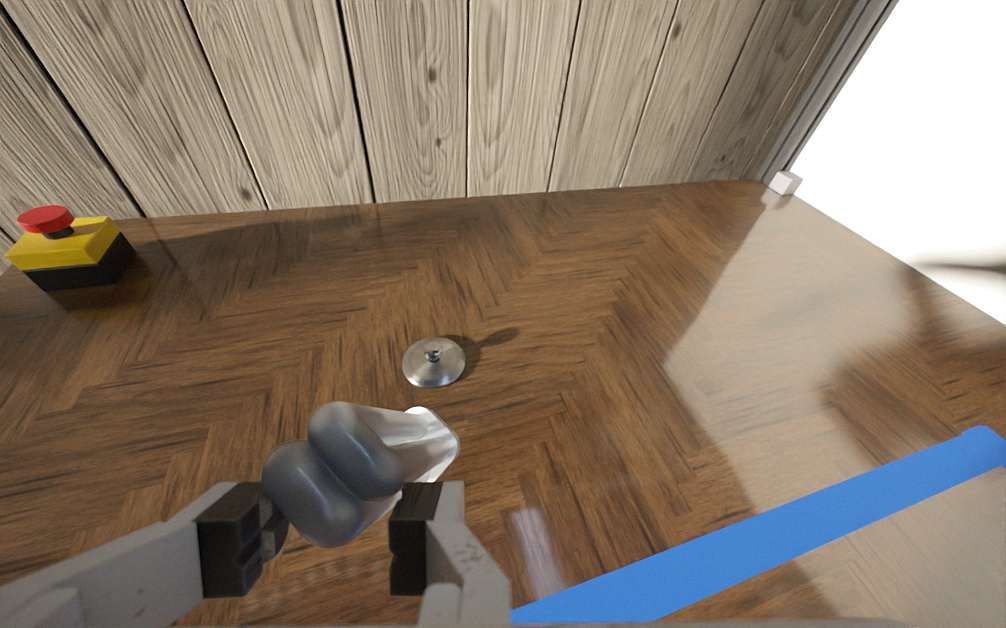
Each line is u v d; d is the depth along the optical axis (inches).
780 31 29.74
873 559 12.25
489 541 11.57
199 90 21.63
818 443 15.11
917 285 23.92
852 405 16.63
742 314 20.29
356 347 16.29
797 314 20.73
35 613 2.15
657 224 26.25
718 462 14.12
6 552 10.28
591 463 13.62
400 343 16.68
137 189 24.12
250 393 14.29
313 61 22.21
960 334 20.85
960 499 14.00
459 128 27.53
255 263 19.47
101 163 22.57
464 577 2.44
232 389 14.34
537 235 23.83
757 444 14.81
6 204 22.57
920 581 11.92
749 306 20.83
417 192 30.03
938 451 15.36
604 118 30.38
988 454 15.49
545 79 26.91
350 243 21.42
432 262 20.91
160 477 11.95
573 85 27.80
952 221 23.29
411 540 3.10
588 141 31.40
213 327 16.32
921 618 11.22
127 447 12.50
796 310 20.97
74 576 2.43
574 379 16.19
